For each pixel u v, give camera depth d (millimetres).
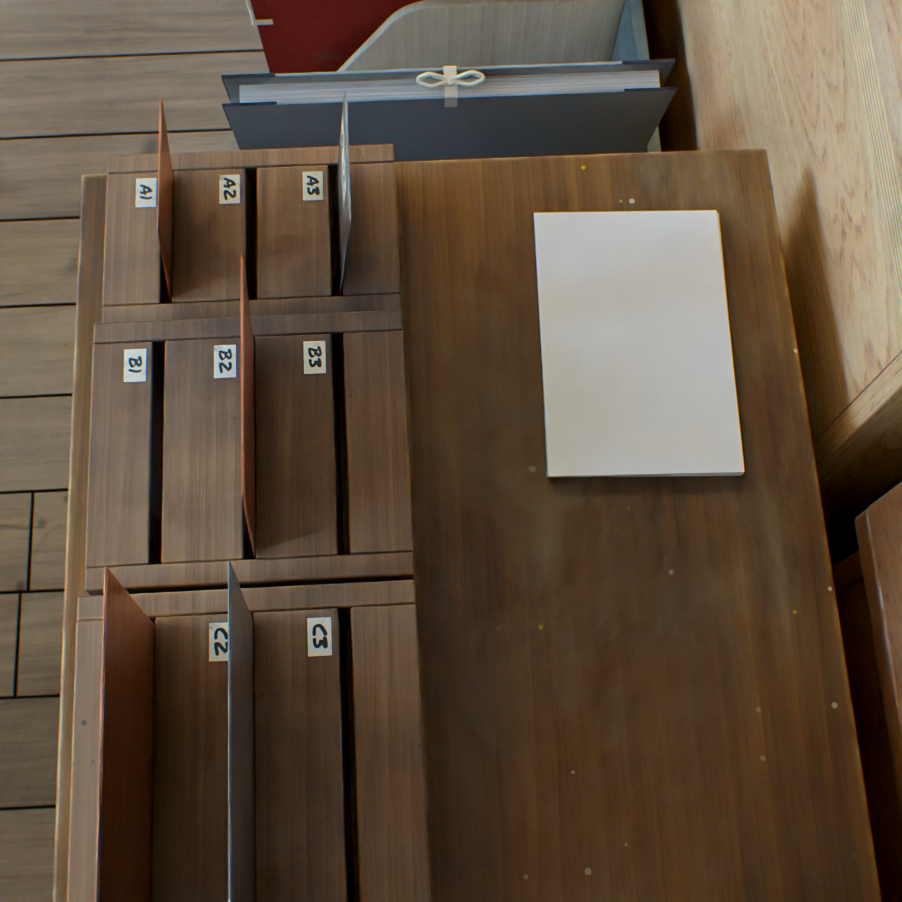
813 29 956
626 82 1128
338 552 790
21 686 1568
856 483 1057
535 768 810
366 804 719
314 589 758
